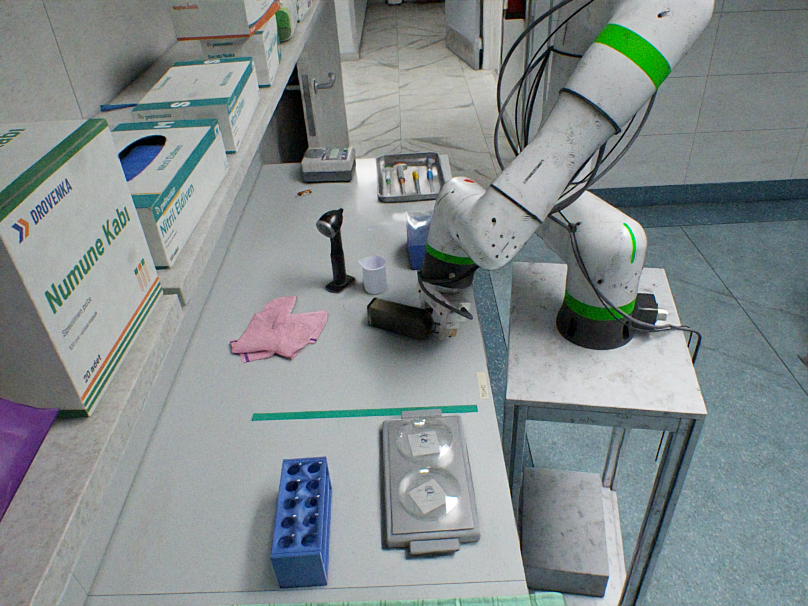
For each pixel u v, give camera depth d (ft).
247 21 3.142
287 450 3.436
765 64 10.099
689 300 9.173
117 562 2.925
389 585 2.769
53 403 1.392
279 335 4.232
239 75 2.857
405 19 25.497
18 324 1.261
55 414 1.253
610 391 3.680
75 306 1.367
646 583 4.532
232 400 3.777
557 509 5.483
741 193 11.445
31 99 2.651
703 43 9.902
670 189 11.384
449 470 3.177
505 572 2.789
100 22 3.299
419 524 2.930
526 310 4.361
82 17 3.111
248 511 3.125
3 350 1.304
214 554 2.937
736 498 6.401
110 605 2.752
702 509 6.321
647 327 4.012
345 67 20.166
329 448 3.432
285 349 4.061
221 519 3.094
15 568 1.112
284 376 3.928
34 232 1.236
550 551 5.159
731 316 8.817
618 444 5.669
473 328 4.217
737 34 9.823
